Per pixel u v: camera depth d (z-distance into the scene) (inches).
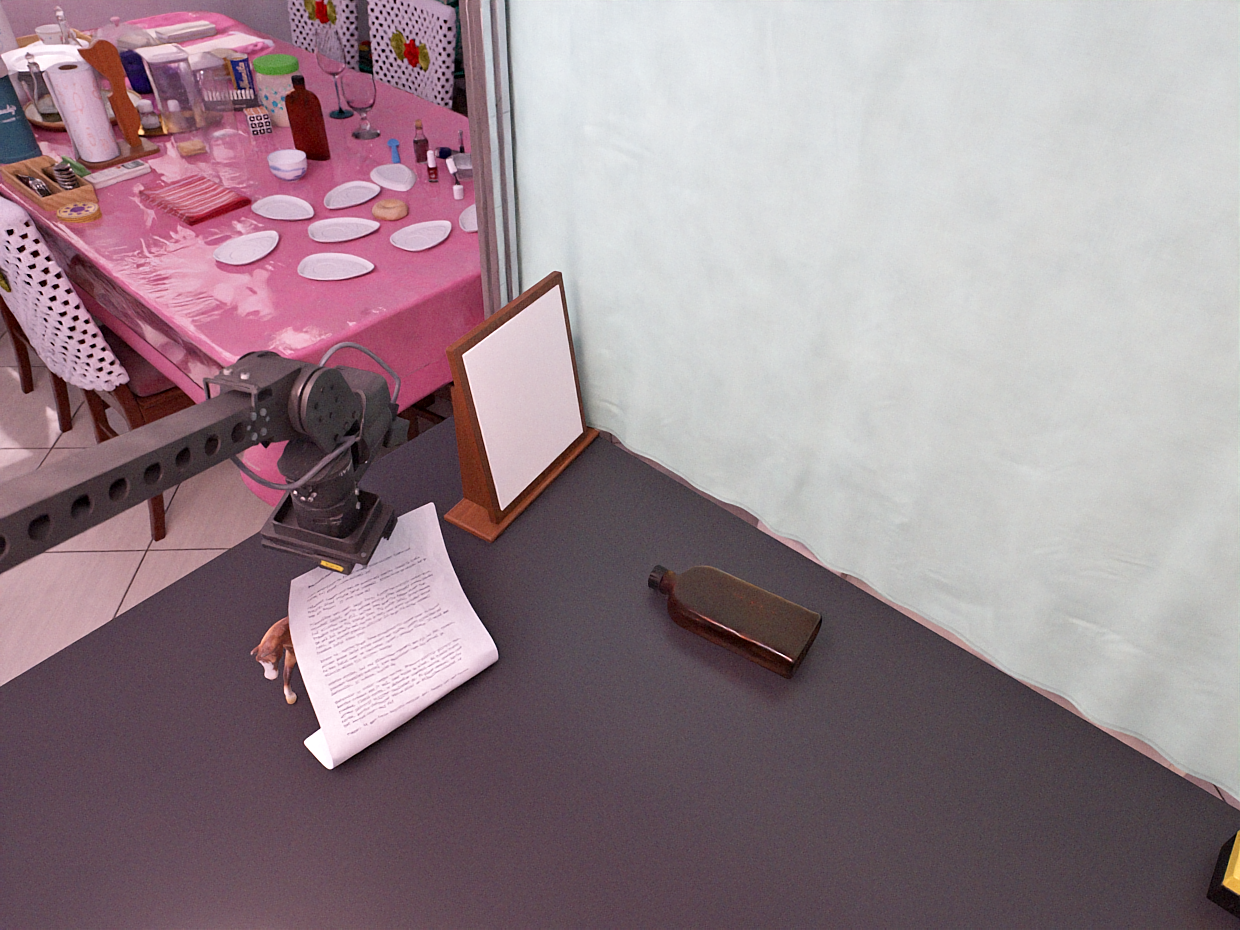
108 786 34.79
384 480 48.84
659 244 42.09
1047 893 32.87
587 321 48.19
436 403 109.50
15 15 122.45
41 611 83.00
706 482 48.49
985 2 27.55
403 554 37.49
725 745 37.03
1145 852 34.21
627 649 40.63
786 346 40.16
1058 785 36.20
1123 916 32.35
